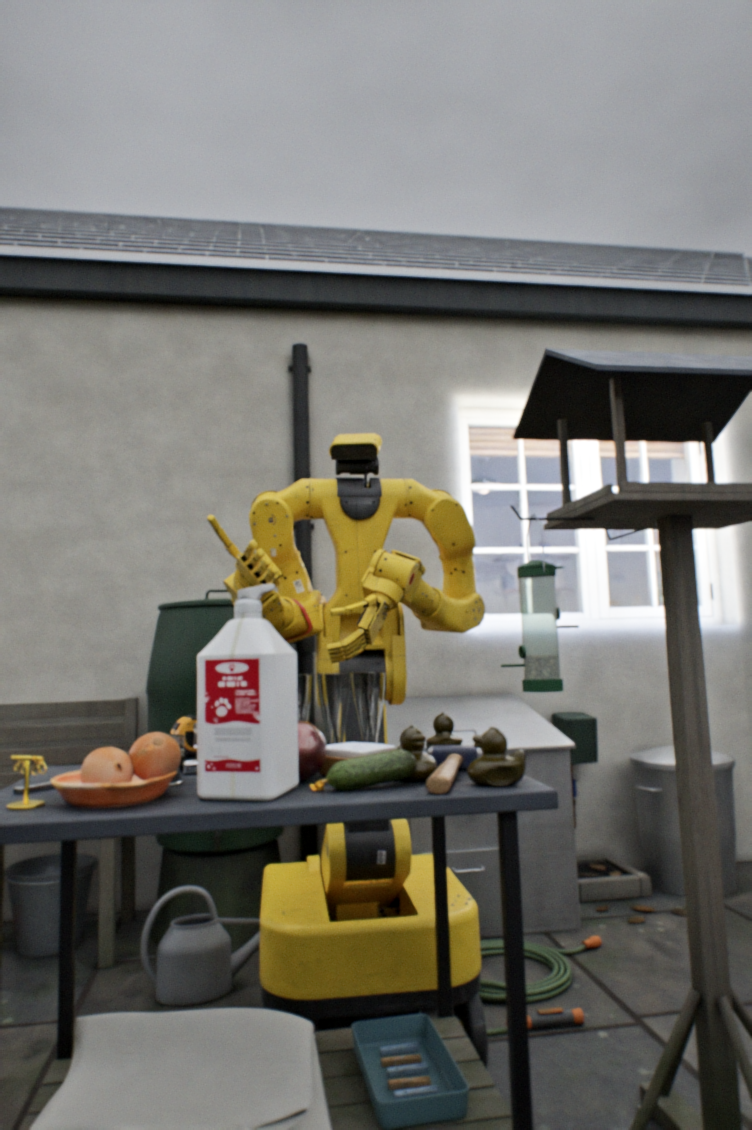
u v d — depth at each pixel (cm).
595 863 314.6
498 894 253.3
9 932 270.2
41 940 246.3
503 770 112.9
